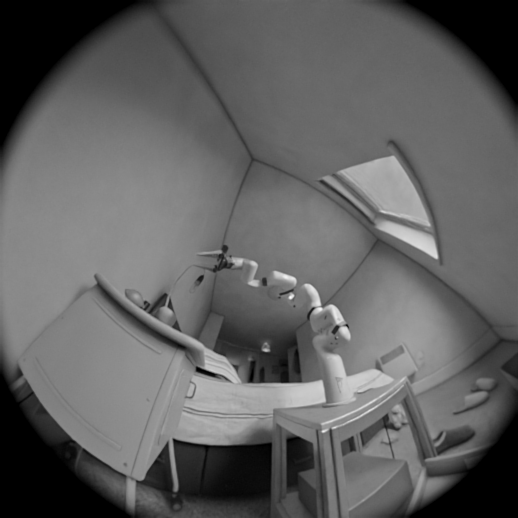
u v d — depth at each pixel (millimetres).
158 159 242
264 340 3815
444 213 165
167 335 163
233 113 362
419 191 217
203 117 273
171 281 720
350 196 1242
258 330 3387
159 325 163
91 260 116
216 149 545
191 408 182
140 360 99
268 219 1726
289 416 152
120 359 69
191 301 1287
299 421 117
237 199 1576
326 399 203
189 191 558
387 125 118
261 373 3770
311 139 442
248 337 3725
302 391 414
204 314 2306
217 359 465
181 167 388
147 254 410
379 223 1236
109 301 123
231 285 2409
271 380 3683
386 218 1117
